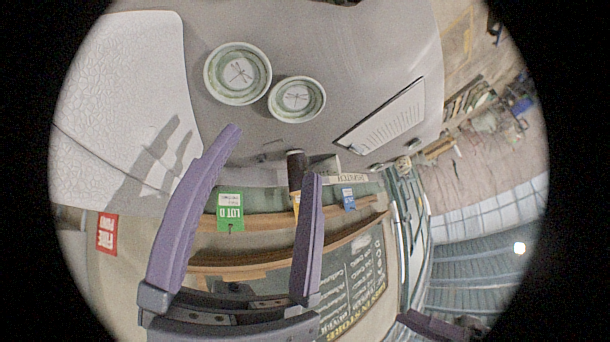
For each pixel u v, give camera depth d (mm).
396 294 416
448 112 849
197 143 184
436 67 67
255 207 378
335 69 127
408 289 391
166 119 70
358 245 466
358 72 128
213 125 185
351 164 528
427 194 2726
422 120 223
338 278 344
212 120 173
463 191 1331
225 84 114
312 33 76
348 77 139
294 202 392
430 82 103
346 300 293
